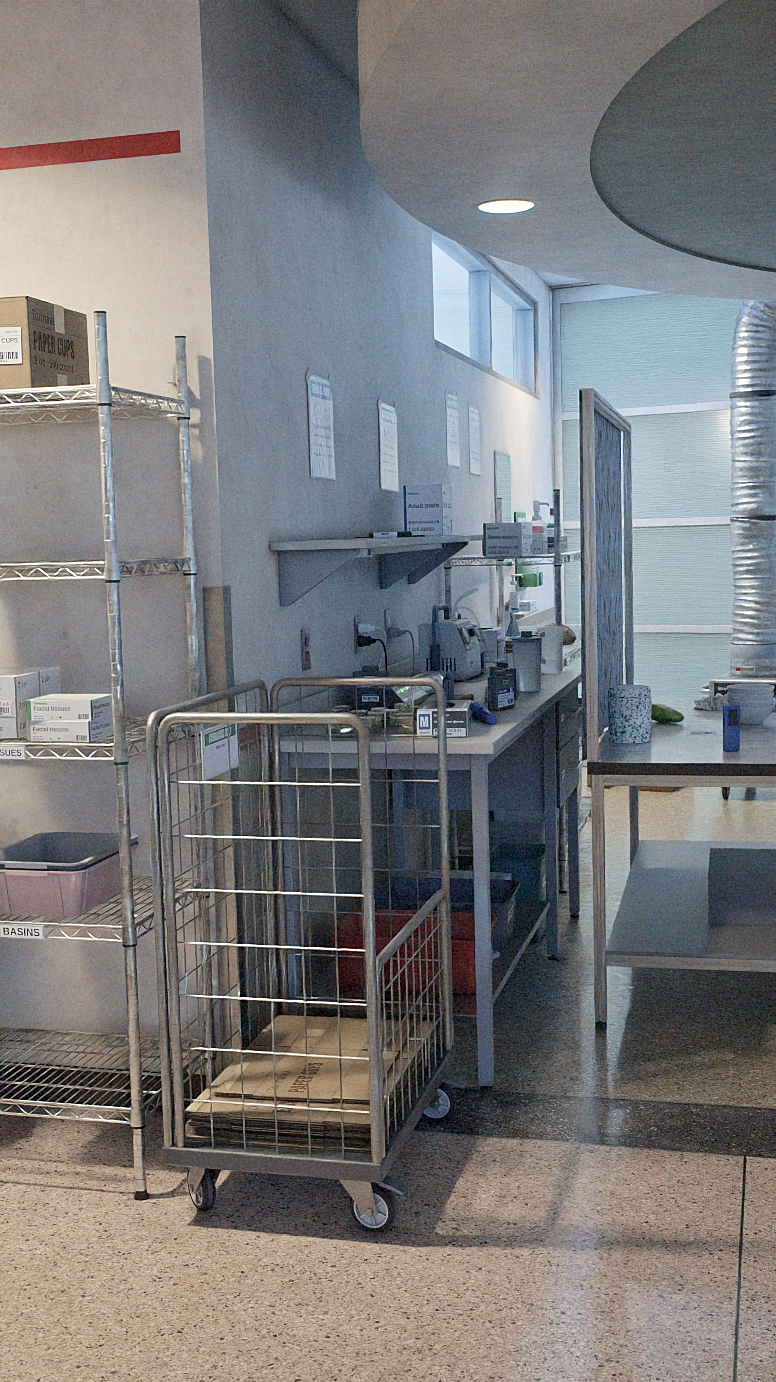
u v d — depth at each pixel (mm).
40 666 3703
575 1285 2831
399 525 5241
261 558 3834
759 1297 2768
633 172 4107
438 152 3778
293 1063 3357
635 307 8495
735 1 2781
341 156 4543
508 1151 3448
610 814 7437
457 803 5019
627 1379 2514
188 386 3529
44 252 3582
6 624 3714
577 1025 4306
